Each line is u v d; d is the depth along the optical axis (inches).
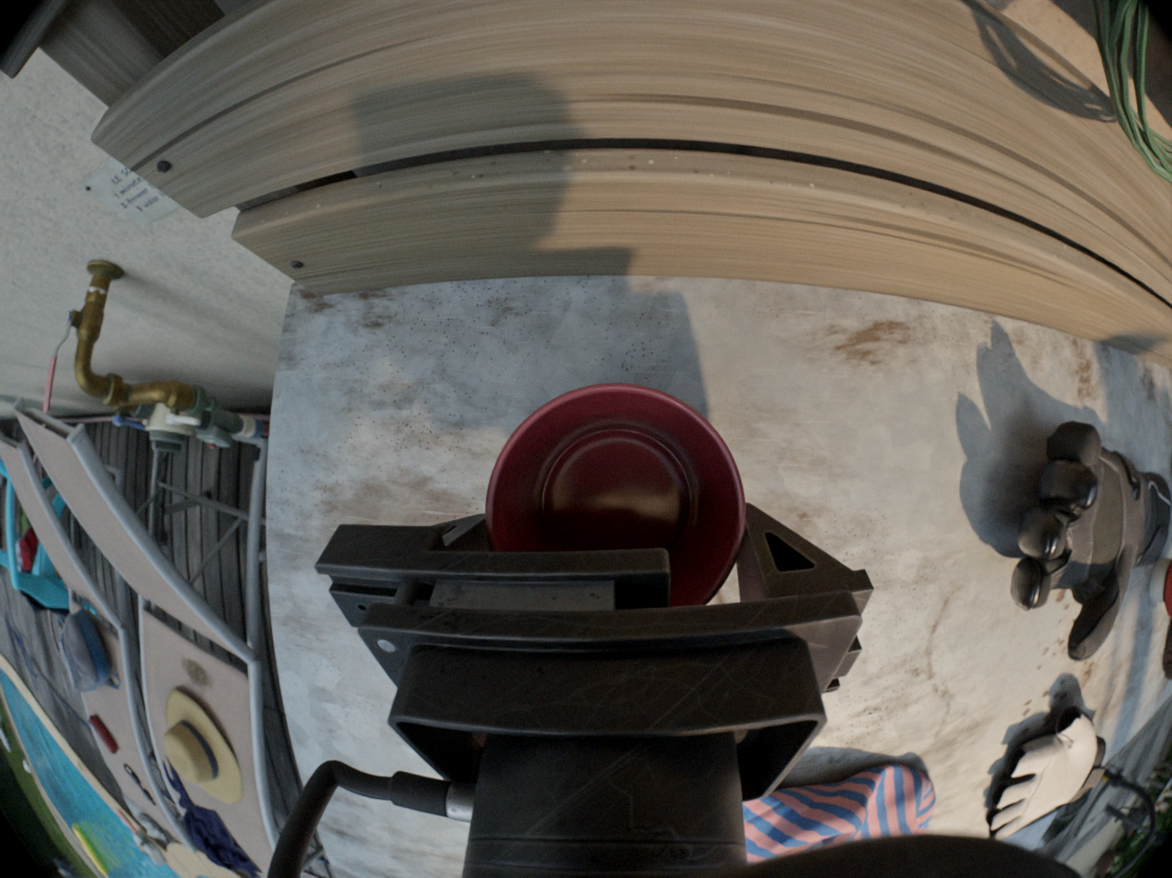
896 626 8.68
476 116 4.87
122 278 12.13
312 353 10.20
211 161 4.47
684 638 3.21
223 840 28.05
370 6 2.81
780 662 3.02
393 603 3.86
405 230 7.64
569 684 3.08
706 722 2.70
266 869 27.81
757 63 3.77
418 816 8.76
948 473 8.96
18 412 15.81
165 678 31.63
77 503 22.49
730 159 6.24
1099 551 6.70
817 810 7.15
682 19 3.29
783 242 7.82
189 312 17.46
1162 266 3.56
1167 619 6.95
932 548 8.81
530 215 7.40
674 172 6.26
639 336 9.73
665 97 4.54
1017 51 2.02
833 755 8.39
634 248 8.56
